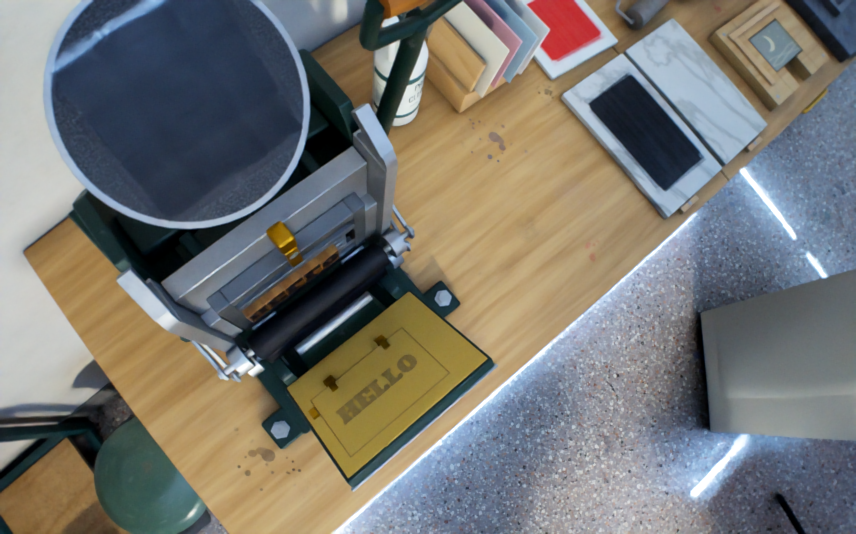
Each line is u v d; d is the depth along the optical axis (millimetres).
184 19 293
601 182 748
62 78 272
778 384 1209
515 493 1418
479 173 723
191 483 609
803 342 1130
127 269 333
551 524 1419
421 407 492
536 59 759
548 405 1468
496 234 713
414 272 688
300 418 626
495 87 740
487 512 1399
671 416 1517
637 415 1502
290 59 333
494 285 701
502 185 725
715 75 799
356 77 719
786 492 1537
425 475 1391
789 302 1174
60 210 617
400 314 575
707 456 1515
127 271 328
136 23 281
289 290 487
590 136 758
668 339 1553
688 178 758
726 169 786
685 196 752
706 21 831
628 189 753
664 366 1538
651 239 746
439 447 1407
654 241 746
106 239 350
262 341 511
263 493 619
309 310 523
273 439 620
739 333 1355
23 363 844
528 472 1431
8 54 392
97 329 619
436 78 715
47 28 403
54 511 1138
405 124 718
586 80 759
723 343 1422
